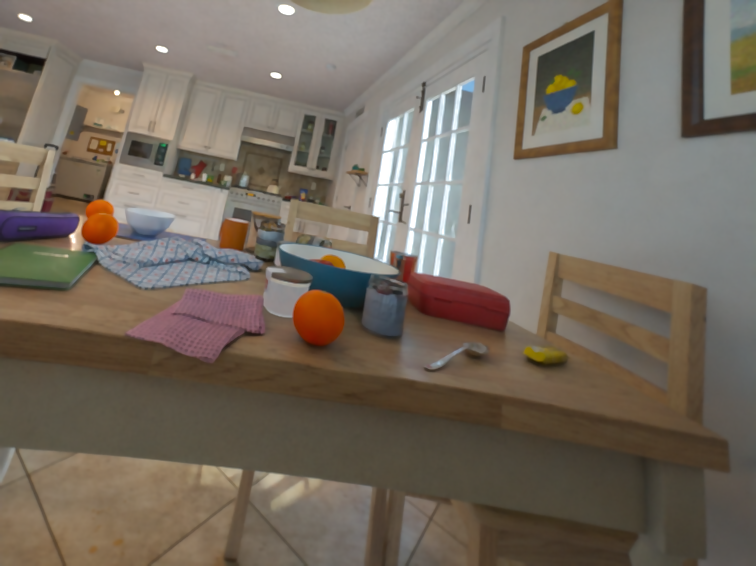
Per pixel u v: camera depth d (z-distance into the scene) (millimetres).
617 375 910
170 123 5106
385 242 2947
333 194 5322
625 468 523
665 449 494
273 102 5632
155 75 5186
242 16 3169
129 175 4918
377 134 3737
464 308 798
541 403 483
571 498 506
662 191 1005
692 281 904
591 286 1048
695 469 513
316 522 1111
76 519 993
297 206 1568
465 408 468
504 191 1635
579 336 1145
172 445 452
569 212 1274
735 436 793
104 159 8043
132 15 3607
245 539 1019
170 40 4095
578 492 509
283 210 5113
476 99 2048
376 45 3214
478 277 1675
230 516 1074
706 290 807
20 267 560
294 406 478
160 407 457
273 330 539
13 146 1509
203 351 426
